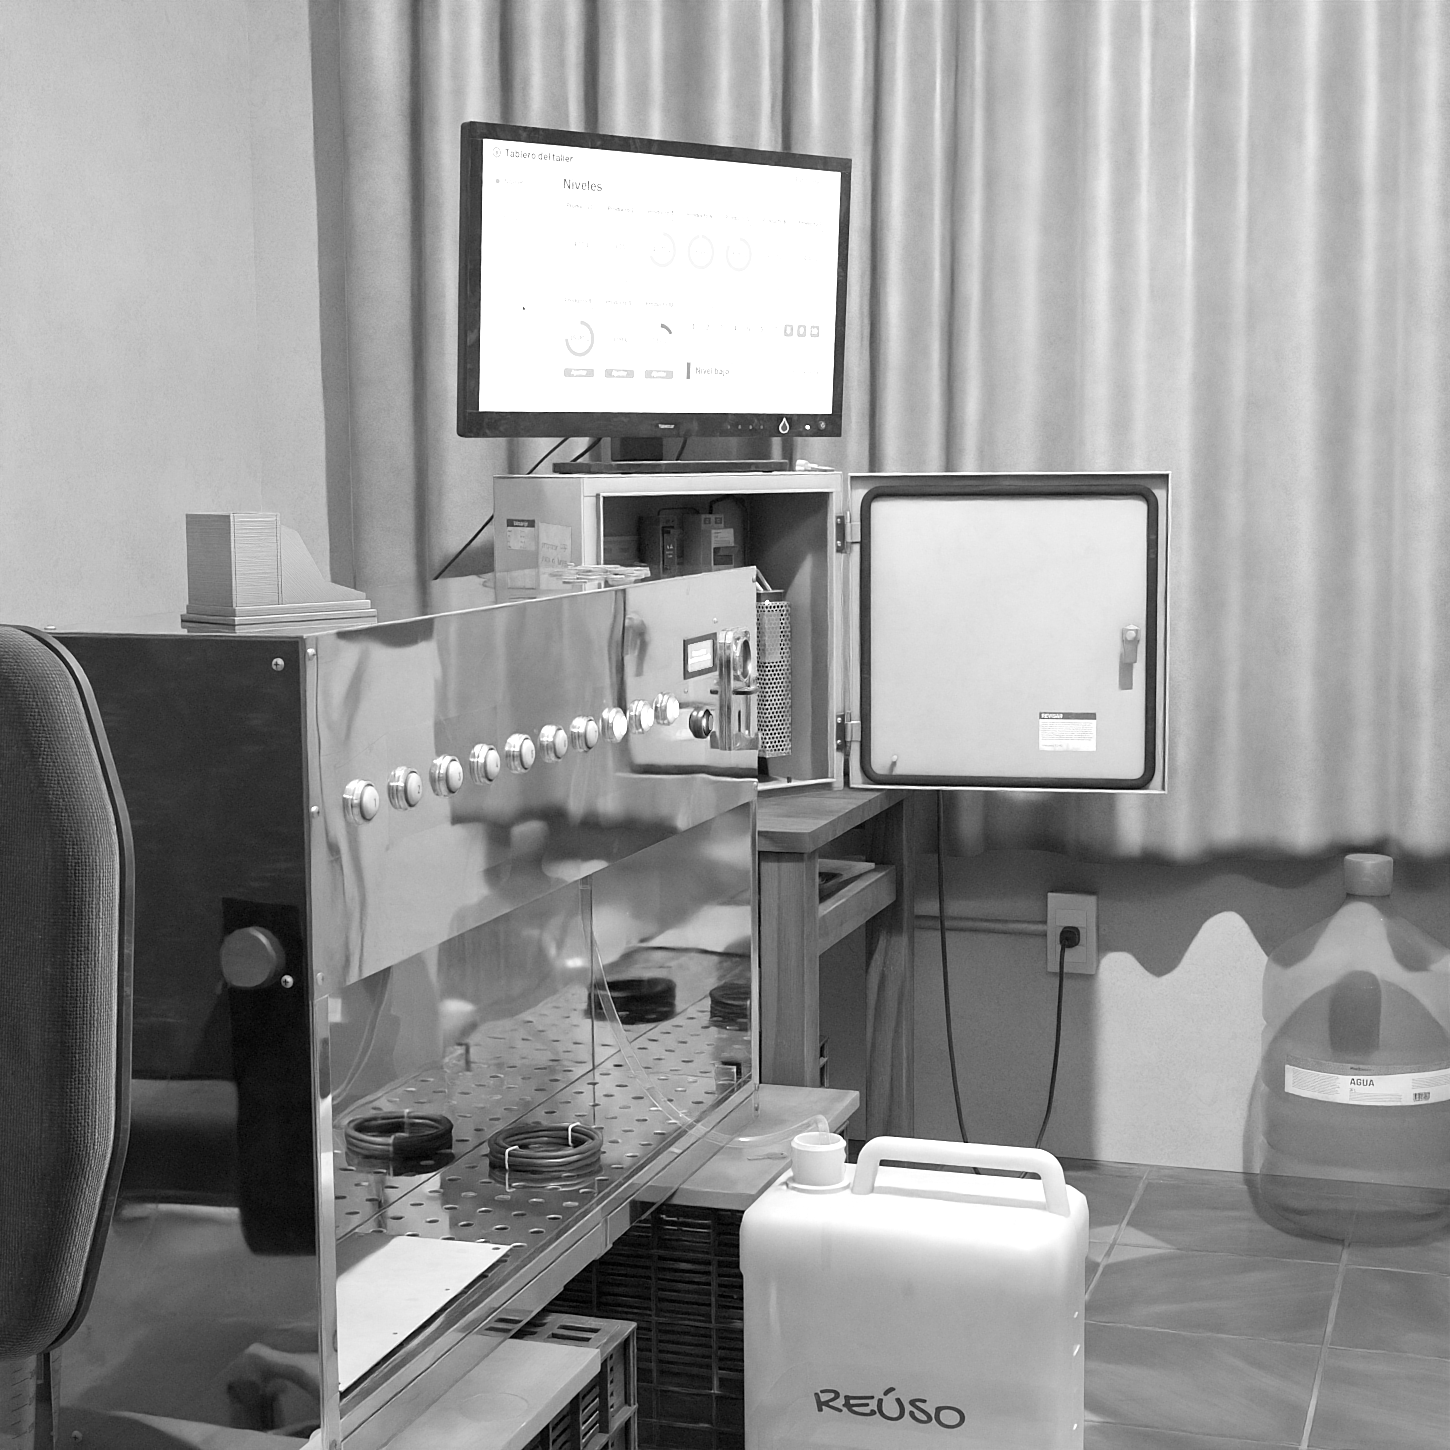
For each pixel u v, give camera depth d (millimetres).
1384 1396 2587
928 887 3495
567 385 2815
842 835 3432
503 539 2861
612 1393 2012
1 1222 1308
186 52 3521
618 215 2828
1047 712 2955
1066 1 3232
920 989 3516
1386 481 3167
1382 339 3154
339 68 3646
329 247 3683
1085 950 3391
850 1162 3459
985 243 3253
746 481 2880
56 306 3225
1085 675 2941
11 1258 1305
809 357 3052
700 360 2939
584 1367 1890
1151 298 3209
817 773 3052
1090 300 3201
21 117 3139
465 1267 1969
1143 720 2934
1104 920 3419
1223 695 3261
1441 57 3035
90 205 3295
